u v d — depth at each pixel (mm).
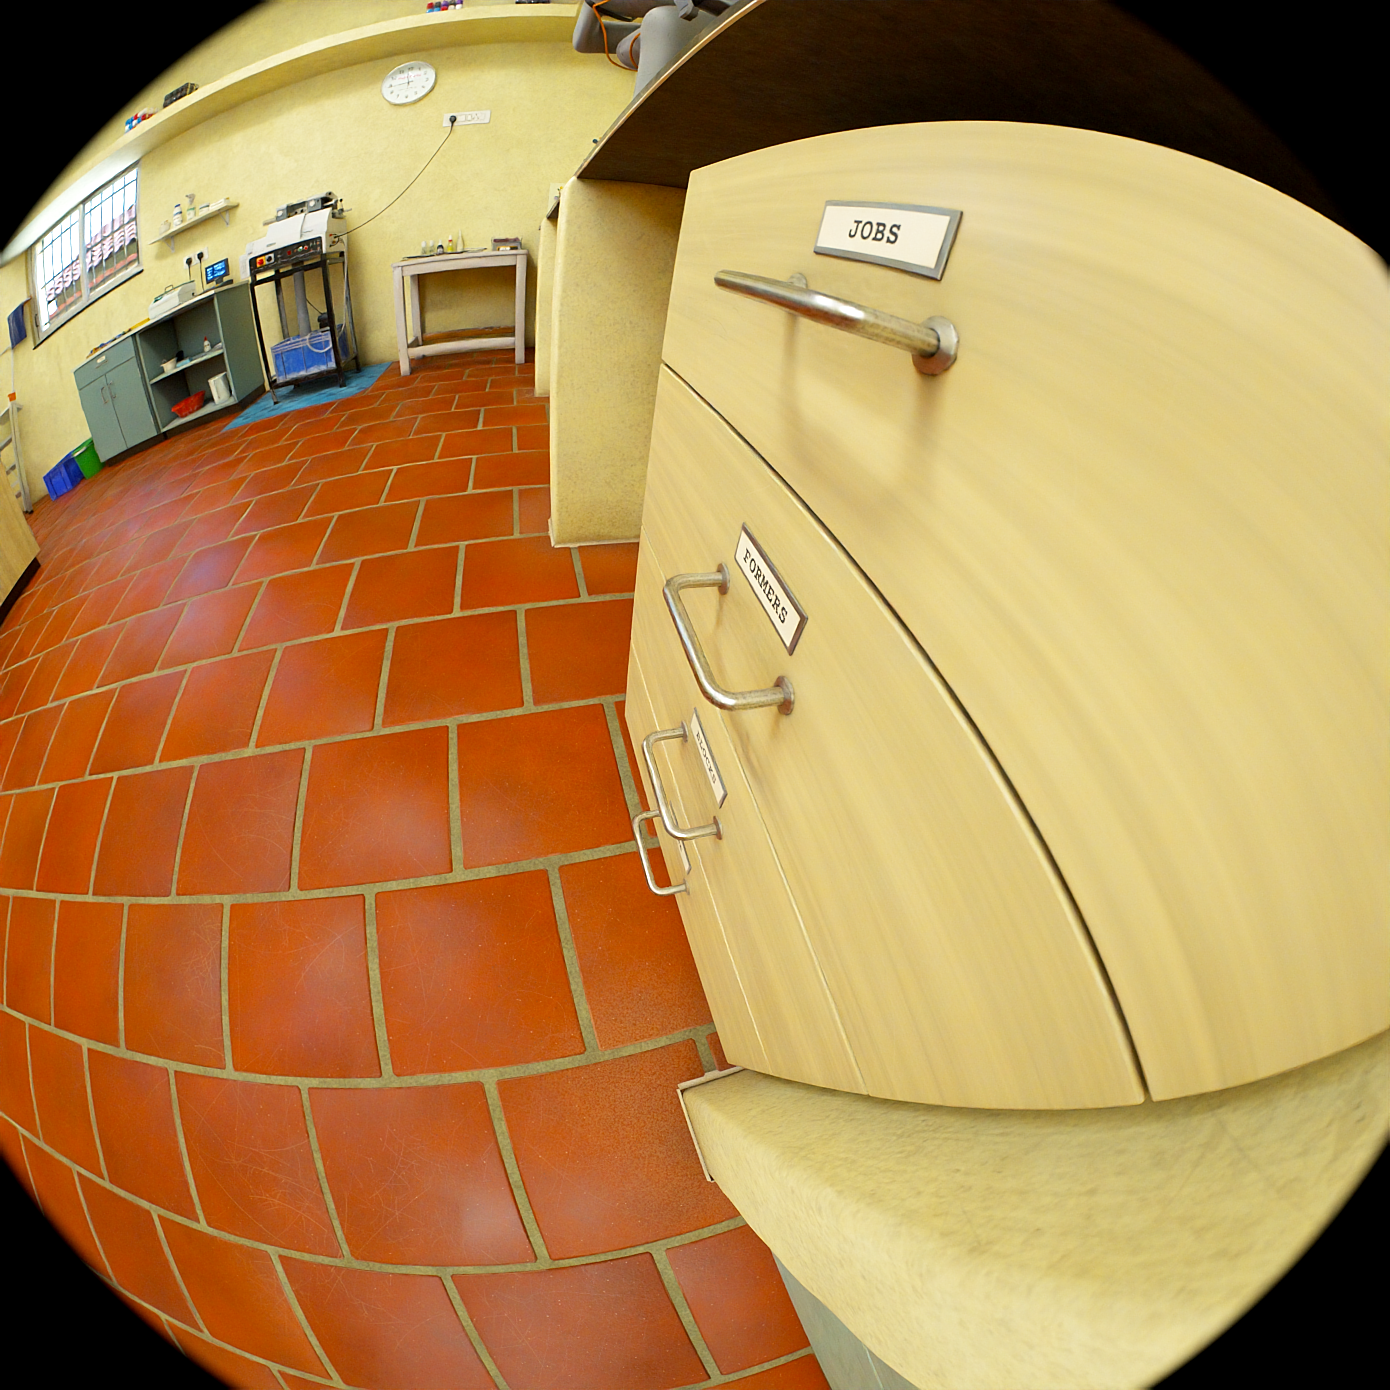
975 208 67
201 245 874
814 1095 282
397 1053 419
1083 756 87
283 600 829
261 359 1703
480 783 670
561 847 633
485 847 612
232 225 910
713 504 273
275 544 945
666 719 457
